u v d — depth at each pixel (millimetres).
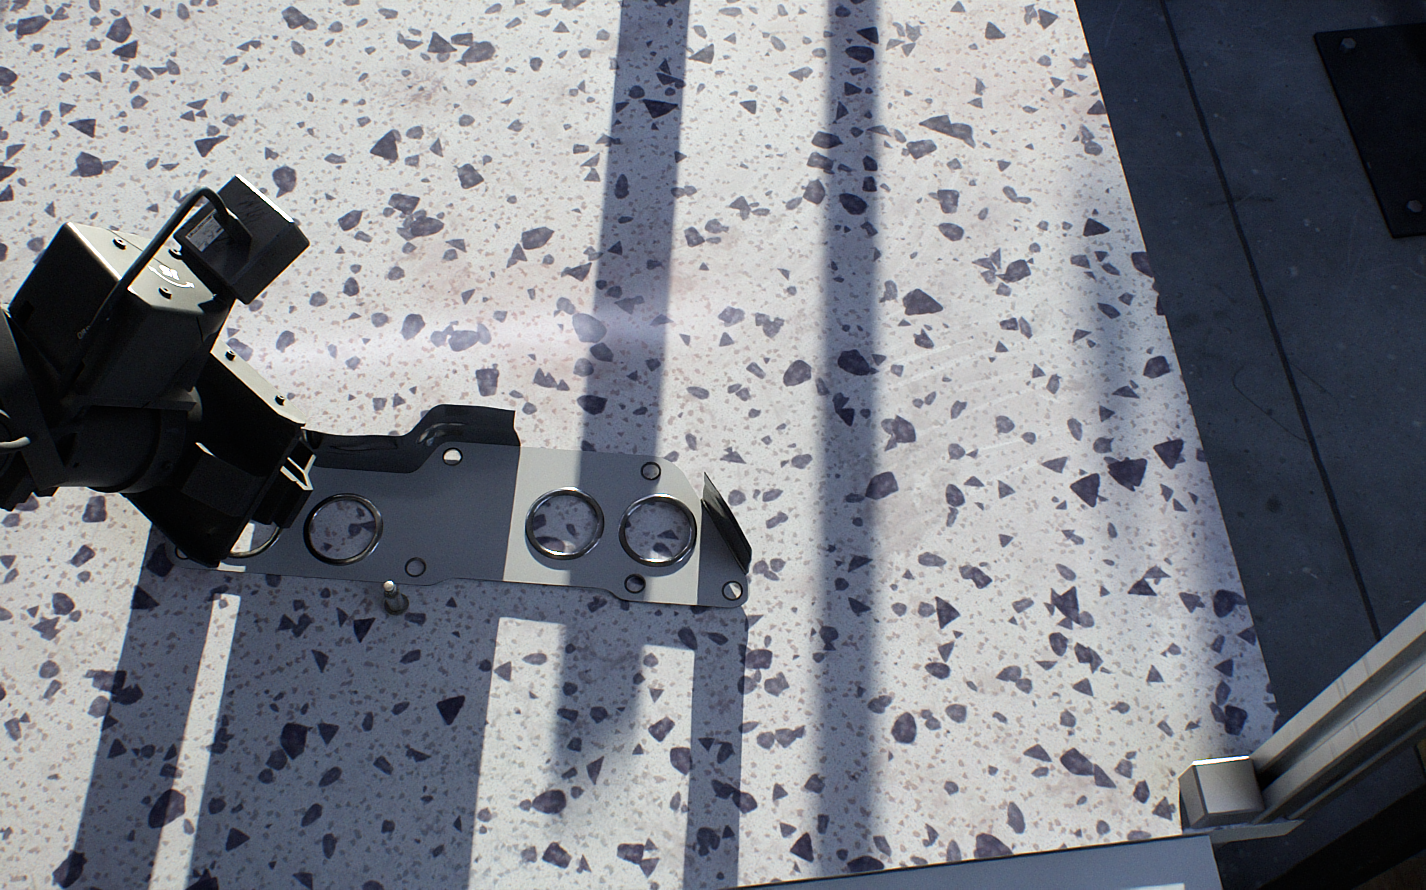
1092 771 803
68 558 845
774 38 1012
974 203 958
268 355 903
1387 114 1913
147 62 995
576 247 939
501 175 961
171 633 827
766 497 868
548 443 881
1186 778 788
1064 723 814
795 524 861
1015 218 954
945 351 912
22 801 787
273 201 950
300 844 780
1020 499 871
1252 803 770
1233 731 814
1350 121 1909
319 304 918
